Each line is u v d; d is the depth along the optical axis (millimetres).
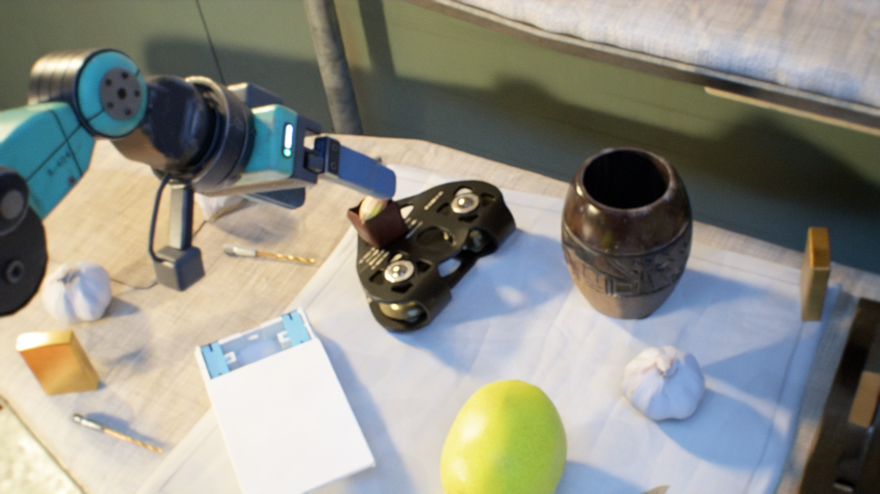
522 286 829
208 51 1255
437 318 817
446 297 795
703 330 784
